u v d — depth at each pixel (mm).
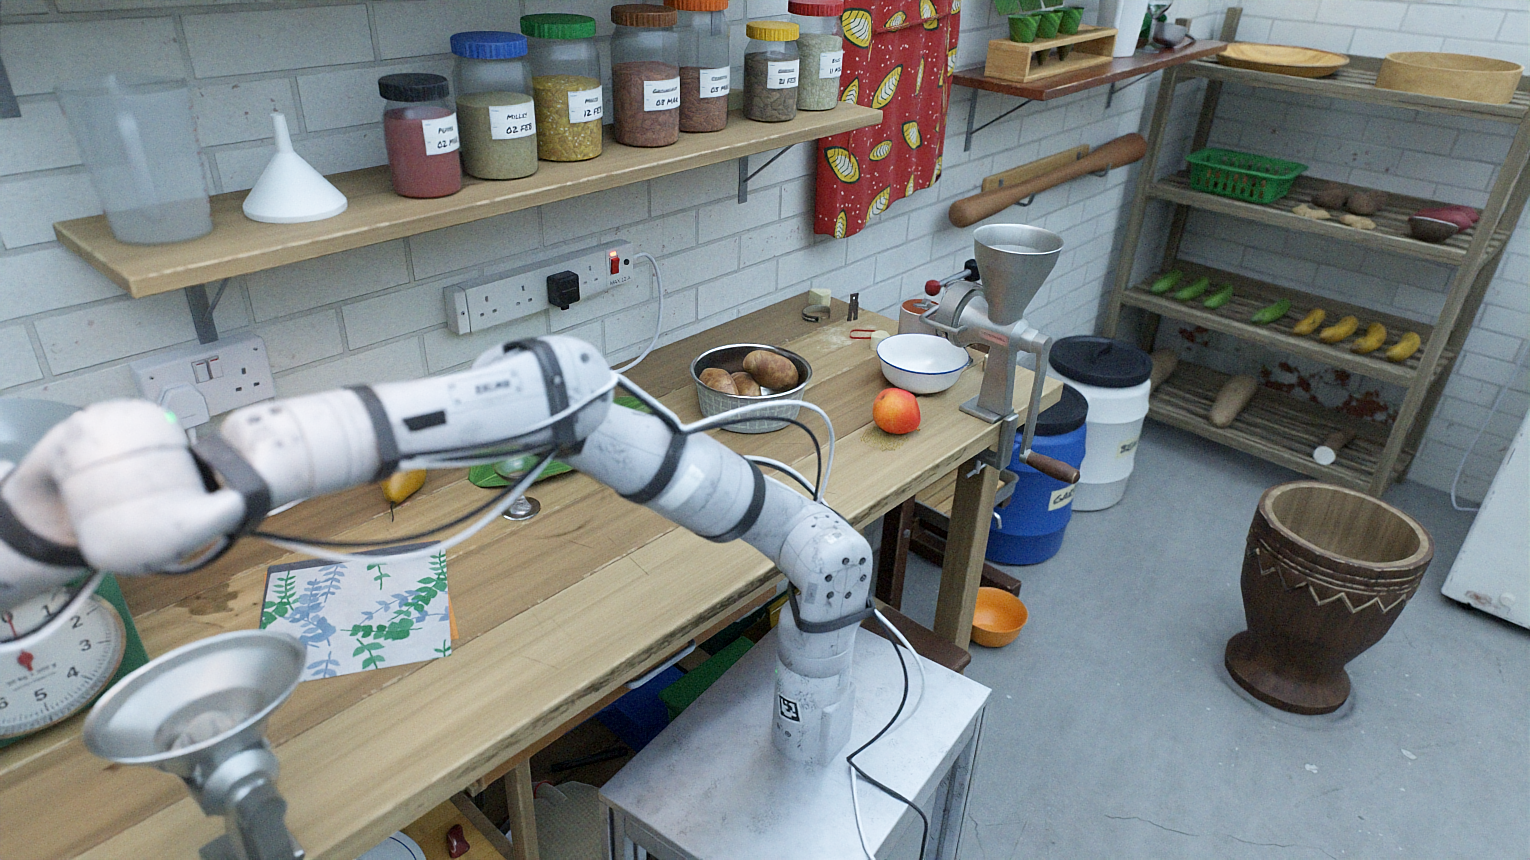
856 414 1680
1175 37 2572
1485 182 2872
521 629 1195
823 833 1165
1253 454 3156
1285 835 2057
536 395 799
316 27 1239
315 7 1230
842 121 1686
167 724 836
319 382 1411
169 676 852
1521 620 2589
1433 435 3179
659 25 1408
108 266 1022
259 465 657
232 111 1206
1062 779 2154
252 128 1228
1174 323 3616
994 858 1979
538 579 1276
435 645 1162
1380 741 2288
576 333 1722
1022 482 2645
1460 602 2710
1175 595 2708
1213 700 2375
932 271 2501
